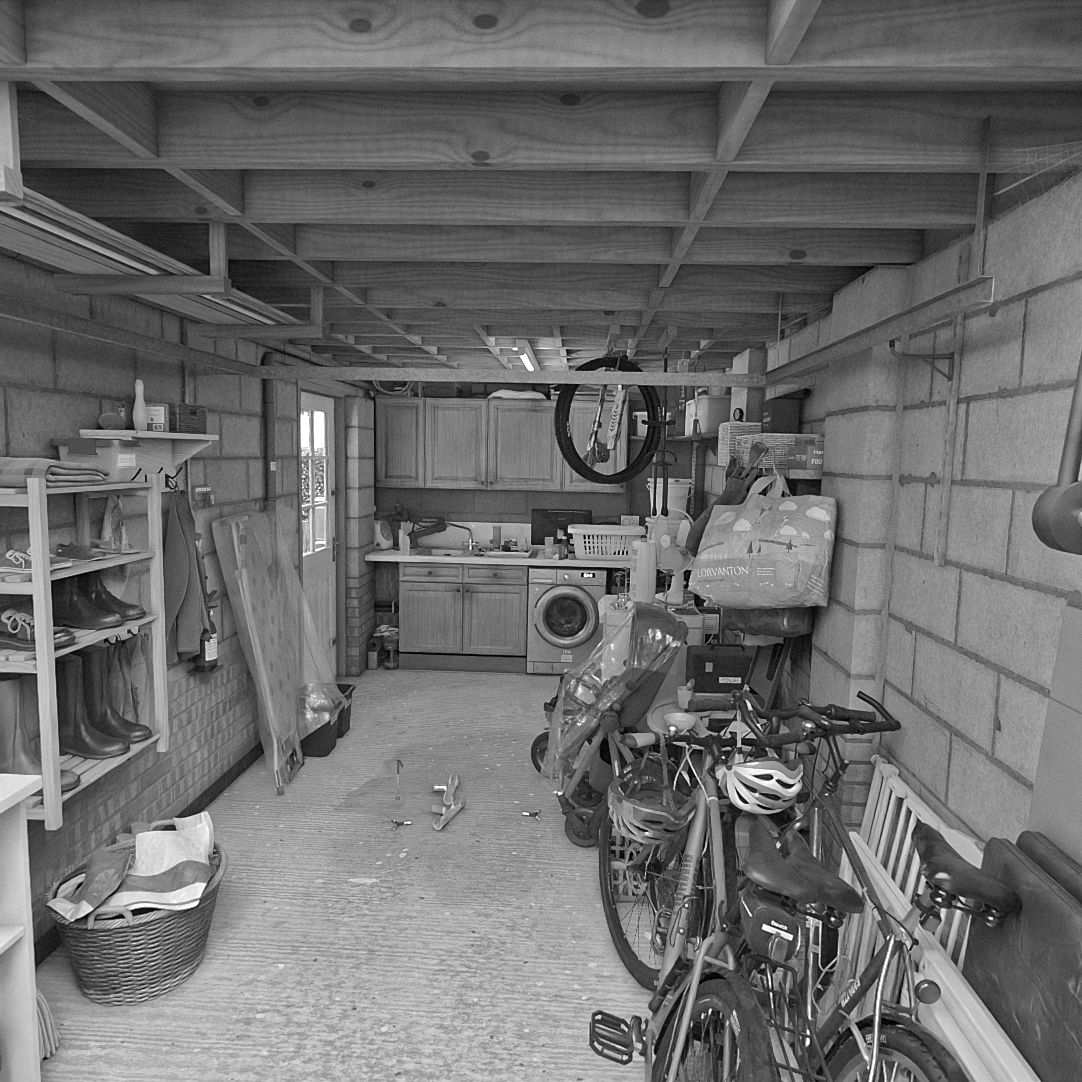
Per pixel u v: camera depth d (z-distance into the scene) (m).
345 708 4.445
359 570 5.589
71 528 2.550
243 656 3.903
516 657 5.789
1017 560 1.755
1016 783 1.735
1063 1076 1.274
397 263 2.828
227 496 3.678
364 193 2.030
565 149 1.613
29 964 1.852
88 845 2.685
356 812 3.527
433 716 4.834
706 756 2.769
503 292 3.211
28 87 1.637
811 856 1.709
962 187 1.957
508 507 6.247
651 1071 1.705
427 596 5.749
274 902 2.813
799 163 1.594
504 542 6.116
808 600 2.607
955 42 1.187
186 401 3.240
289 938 2.608
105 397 2.713
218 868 2.521
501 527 6.256
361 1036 2.178
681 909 2.015
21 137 1.664
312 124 1.632
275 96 1.629
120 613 2.478
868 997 1.929
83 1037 2.152
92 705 2.531
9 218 1.591
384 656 5.944
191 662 3.374
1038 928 1.370
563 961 2.520
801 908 2.848
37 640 2.037
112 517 2.671
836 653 2.655
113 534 2.688
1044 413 1.667
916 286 2.326
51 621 2.052
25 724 2.183
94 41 1.248
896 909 1.818
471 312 3.619
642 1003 2.334
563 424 3.673
